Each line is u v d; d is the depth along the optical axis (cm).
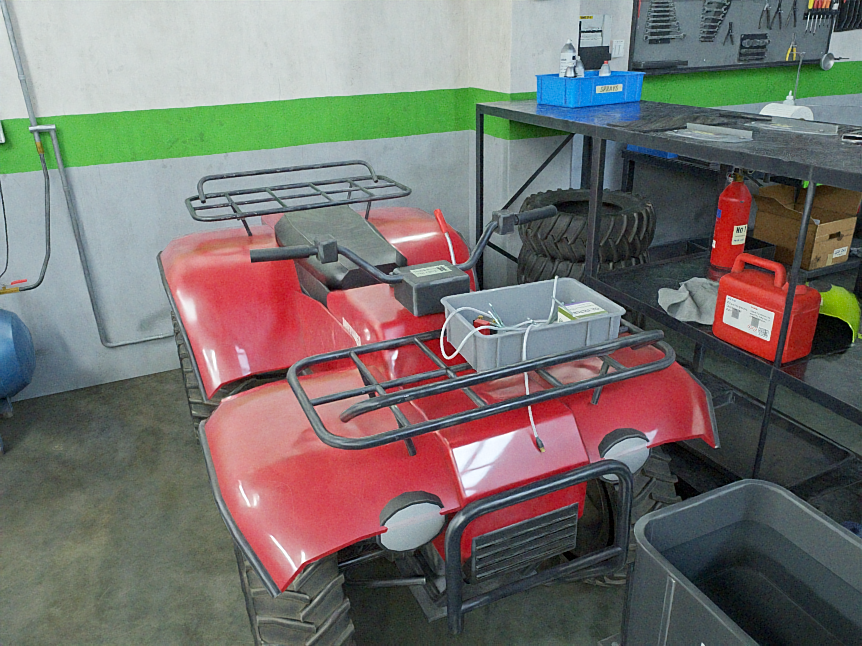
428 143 352.9
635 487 173.6
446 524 142.3
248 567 142.5
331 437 119.2
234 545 183.3
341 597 146.1
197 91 299.8
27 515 239.3
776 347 182.7
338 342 192.3
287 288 240.6
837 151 172.5
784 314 174.0
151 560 217.1
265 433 140.4
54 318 309.0
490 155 343.2
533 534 143.0
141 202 306.6
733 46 408.2
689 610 99.3
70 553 221.1
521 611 194.1
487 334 146.8
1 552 222.4
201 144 308.2
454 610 130.2
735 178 242.5
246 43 301.0
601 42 365.3
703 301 218.8
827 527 109.5
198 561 216.1
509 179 331.8
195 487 251.3
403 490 130.6
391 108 338.3
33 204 289.5
